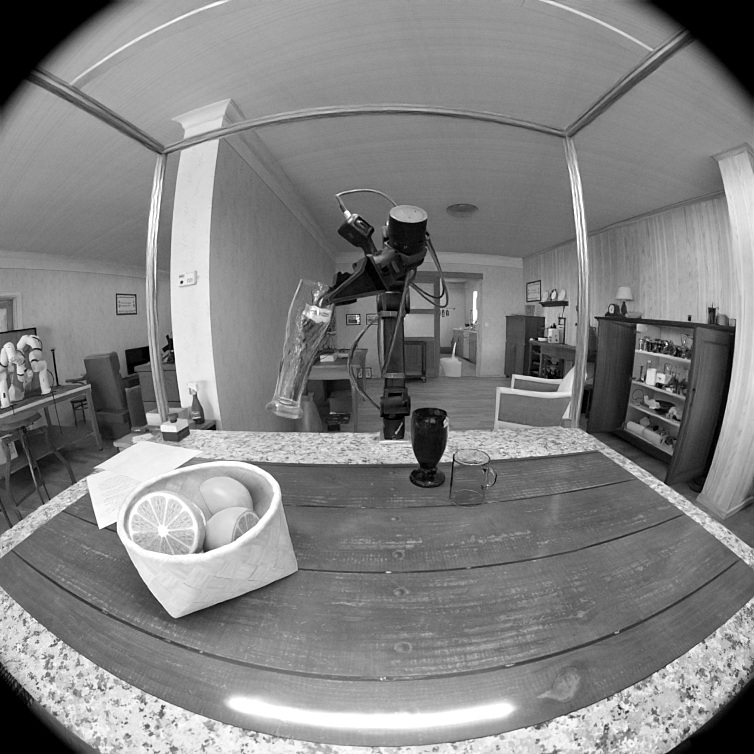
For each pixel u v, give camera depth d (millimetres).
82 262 2894
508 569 353
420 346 5993
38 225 1454
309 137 1632
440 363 6201
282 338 2660
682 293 1924
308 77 1005
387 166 2159
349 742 141
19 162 603
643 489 476
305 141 1680
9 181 674
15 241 1433
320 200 2876
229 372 1667
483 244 4737
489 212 3166
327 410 3971
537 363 4930
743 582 165
